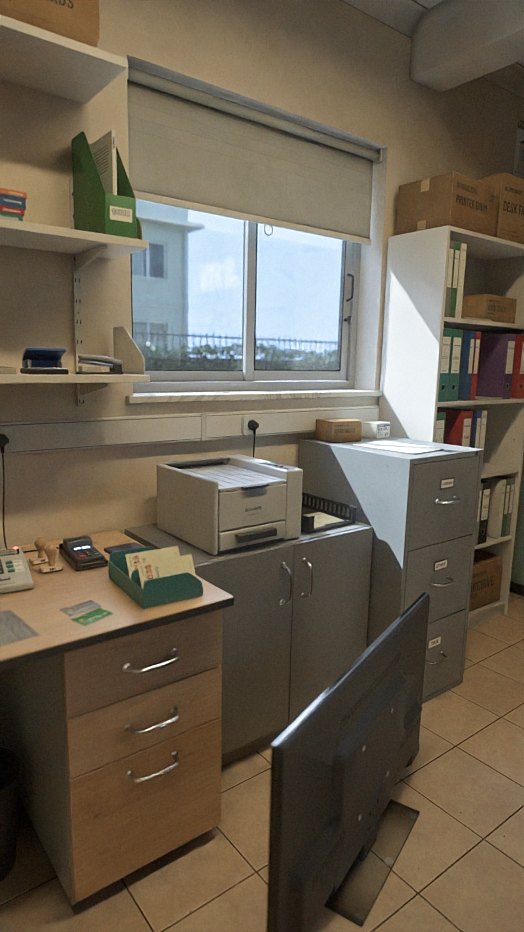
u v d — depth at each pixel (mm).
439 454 2198
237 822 1747
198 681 1546
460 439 2759
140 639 1418
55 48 1491
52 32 1481
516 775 1973
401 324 2675
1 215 1517
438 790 1896
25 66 1587
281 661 2017
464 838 1706
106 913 1452
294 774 1210
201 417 2200
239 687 1918
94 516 2046
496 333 3135
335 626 2159
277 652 1998
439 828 1741
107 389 2003
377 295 2744
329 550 2076
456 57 2437
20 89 1702
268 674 1989
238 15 2081
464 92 2871
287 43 2221
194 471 2056
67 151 1806
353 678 1432
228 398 2268
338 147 2505
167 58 1950
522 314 3013
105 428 1978
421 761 2033
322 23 2303
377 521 2229
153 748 1492
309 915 1310
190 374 2386
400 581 2167
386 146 2616
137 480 2125
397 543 2162
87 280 1905
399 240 2641
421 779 1945
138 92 1976
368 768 1538
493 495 3087
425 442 2529
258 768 1981
